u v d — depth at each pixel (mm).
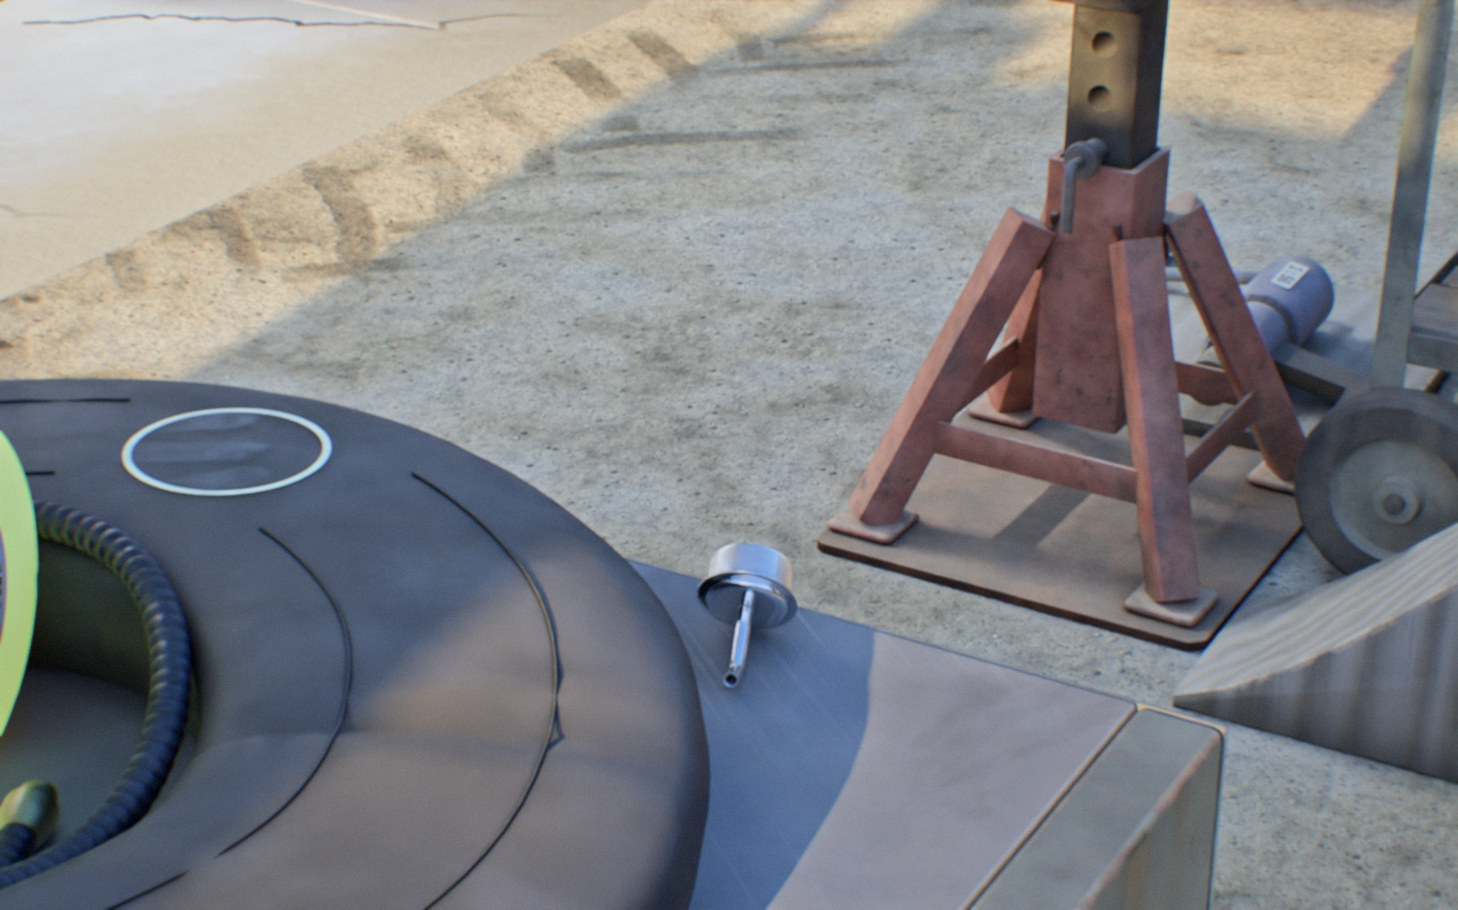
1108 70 2486
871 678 910
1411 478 2508
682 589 965
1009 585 2547
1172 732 881
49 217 3421
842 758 864
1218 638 2454
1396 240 2473
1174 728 883
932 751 869
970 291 2578
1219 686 2346
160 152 3647
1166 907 868
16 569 859
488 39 4132
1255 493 2729
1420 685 2247
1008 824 831
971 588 2551
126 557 847
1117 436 2847
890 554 2601
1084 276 2564
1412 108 2421
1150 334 2492
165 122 3759
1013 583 2551
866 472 2644
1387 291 2495
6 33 4118
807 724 883
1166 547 2487
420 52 4068
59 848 751
